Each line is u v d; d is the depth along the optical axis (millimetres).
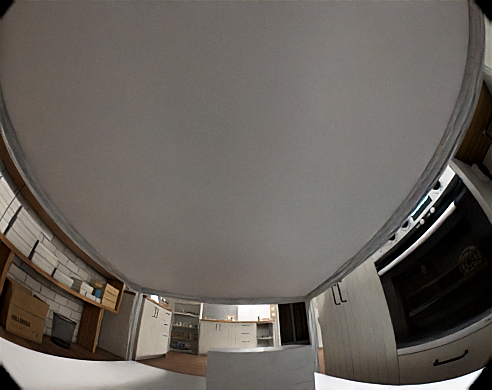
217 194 378
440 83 164
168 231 484
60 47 126
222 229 470
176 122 263
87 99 212
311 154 307
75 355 552
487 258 133
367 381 411
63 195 383
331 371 743
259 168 330
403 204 401
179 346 3130
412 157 296
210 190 370
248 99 241
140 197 385
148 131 271
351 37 162
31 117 195
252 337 3140
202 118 261
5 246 379
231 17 158
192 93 232
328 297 1100
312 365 383
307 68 205
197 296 1064
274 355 423
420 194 335
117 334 1344
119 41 159
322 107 245
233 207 407
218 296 1039
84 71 176
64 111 215
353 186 362
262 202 396
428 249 403
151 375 507
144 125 263
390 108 229
